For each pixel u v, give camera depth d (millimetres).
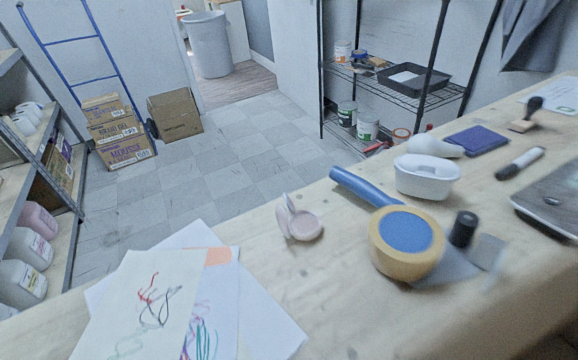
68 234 1646
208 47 3406
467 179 543
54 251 1558
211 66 3552
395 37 1684
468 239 412
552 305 190
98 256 1620
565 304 204
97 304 426
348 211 515
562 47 1052
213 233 508
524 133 634
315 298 397
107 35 2192
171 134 2480
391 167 595
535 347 326
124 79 2399
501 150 598
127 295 431
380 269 408
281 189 1889
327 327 366
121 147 2196
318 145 2235
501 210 479
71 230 1668
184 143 2487
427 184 486
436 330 129
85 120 2429
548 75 1111
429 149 561
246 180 2001
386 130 2058
